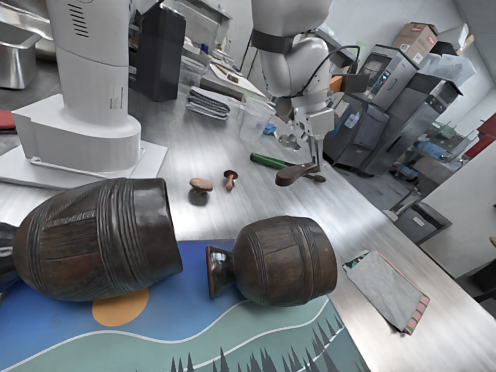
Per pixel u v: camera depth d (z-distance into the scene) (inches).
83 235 5.90
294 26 11.68
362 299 14.42
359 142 141.37
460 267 81.13
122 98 11.81
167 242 6.82
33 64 18.16
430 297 18.03
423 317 15.59
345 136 143.23
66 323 7.34
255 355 8.98
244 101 41.75
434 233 82.02
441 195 87.66
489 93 215.68
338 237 19.50
